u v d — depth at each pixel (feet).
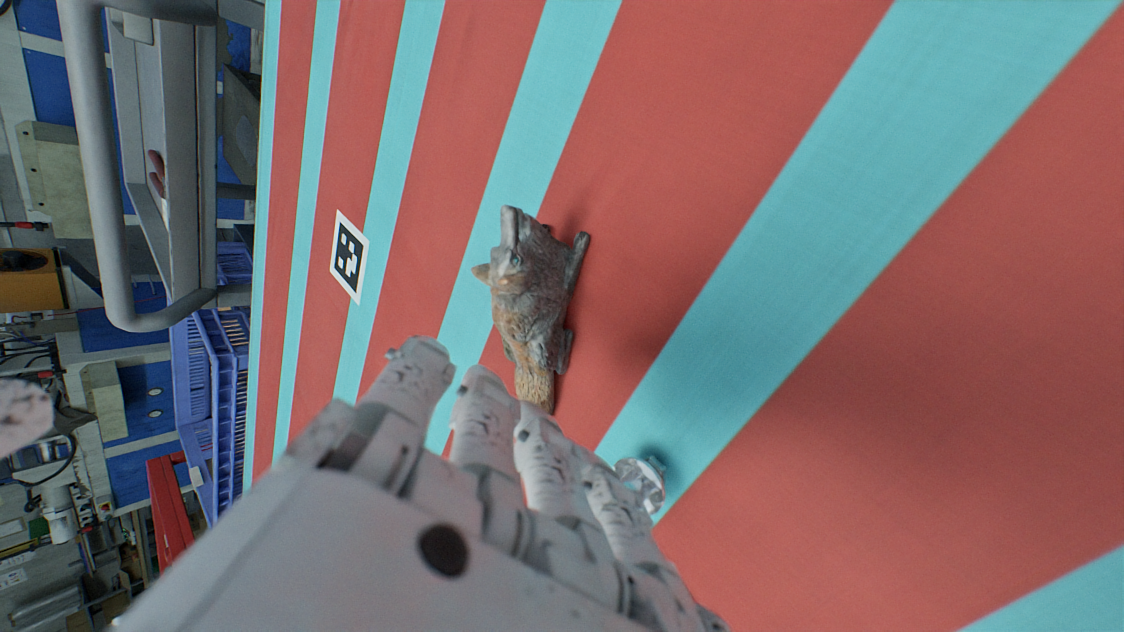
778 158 0.421
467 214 0.751
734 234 0.458
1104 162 0.292
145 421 9.290
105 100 1.269
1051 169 0.307
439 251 0.821
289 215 1.324
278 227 1.406
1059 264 0.311
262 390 1.810
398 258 0.926
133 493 10.202
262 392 1.815
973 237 0.338
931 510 0.379
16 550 9.036
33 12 5.216
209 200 1.785
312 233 1.223
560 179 0.604
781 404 0.450
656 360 0.541
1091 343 0.306
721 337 0.482
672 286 0.513
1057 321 0.315
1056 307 0.315
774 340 0.446
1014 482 0.342
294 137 1.216
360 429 0.210
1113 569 0.313
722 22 0.438
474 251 0.751
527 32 0.607
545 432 0.336
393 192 0.903
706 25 0.448
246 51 6.803
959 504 0.366
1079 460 0.317
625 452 0.593
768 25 0.411
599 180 0.561
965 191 0.338
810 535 0.448
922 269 0.361
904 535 0.394
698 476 0.524
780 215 0.426
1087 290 0.304
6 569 15.082
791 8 0.397
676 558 0.561
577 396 0.637
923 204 0.355
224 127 7.041
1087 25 0.289
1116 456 0.305
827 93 0.388
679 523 0.551
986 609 0.363
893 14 0.352
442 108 0.757
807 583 0.456
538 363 0.582
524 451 0.334
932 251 0.355
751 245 0.448
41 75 5.552
